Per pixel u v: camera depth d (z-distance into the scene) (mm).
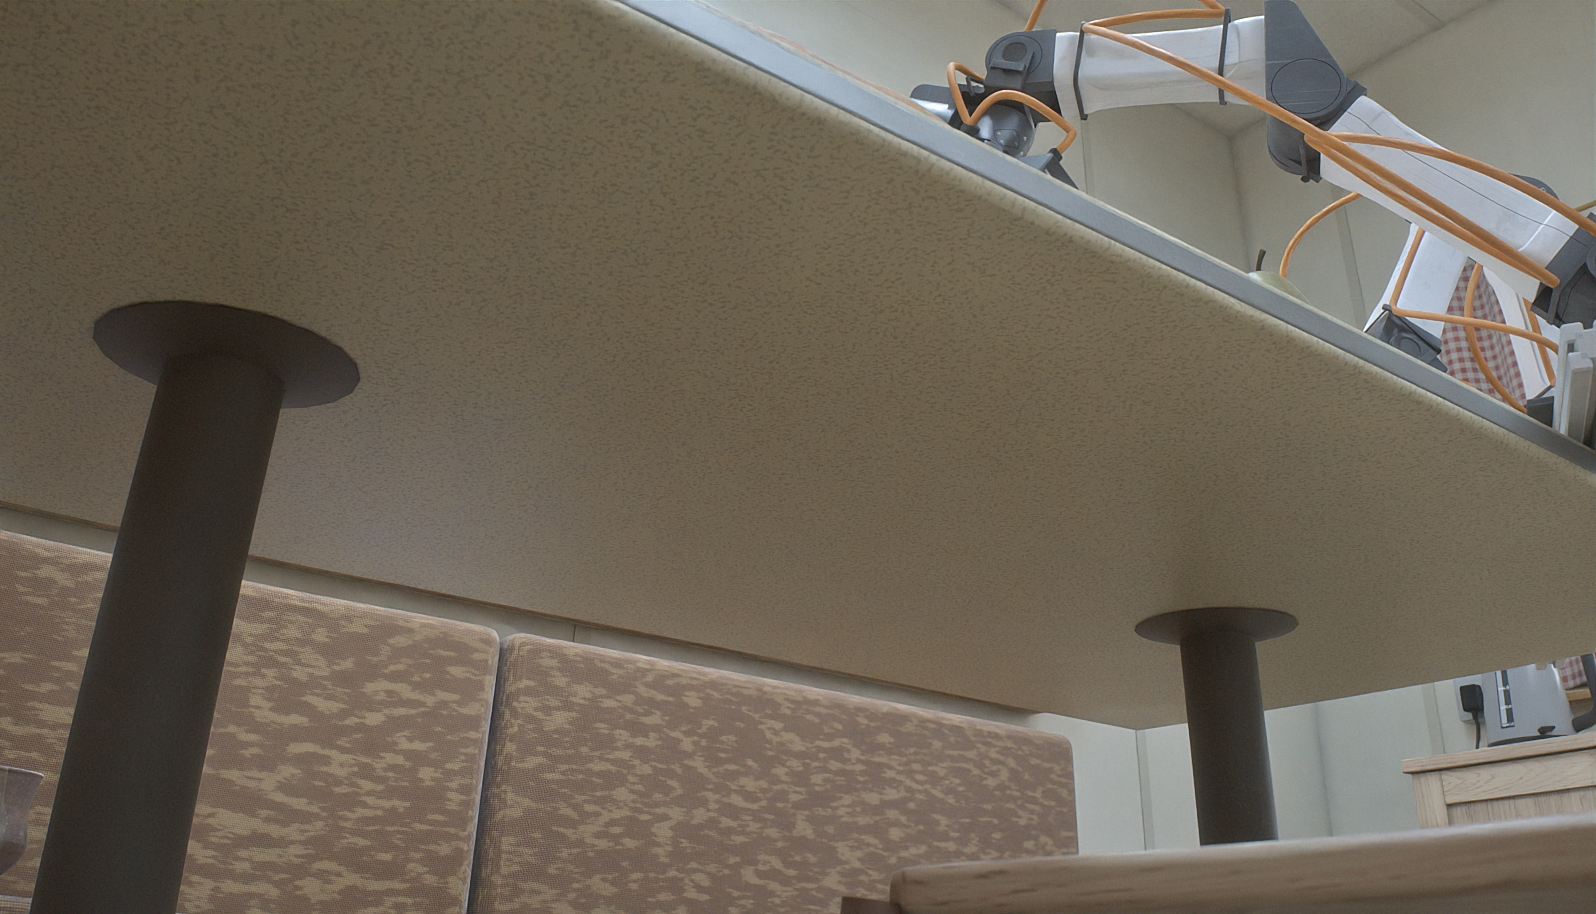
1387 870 314
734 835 1854
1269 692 1420
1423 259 1354
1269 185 3496
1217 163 3558
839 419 785
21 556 1440
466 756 1665
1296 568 1019
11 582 1424
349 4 463
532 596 1161
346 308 673
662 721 1849
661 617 1214
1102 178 3191
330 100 514
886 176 550
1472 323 1217
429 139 536
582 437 823
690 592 1136
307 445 848
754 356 711
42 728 1391
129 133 538
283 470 891
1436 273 1349
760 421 792
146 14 471
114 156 554
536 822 1689
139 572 643
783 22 2681
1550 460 814
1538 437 808
